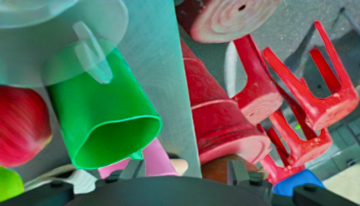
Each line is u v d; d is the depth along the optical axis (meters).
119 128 0.537
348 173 4.854
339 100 2.612
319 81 3.645
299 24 2.693
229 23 1.368
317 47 3.084
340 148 5.068
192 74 1.620
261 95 1.966
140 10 0.500
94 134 0.532
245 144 1.556
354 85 4.155
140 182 0.098
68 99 0.467
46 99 0.555
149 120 0.517
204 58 2.507
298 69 3.245
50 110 0.578
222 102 1.585
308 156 3.313
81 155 0.506
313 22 2.755
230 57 2.634
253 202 0.096
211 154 1.477
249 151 1.644
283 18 2.547
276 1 1.386
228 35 1.422
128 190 0.093
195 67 1.658
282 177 3.542
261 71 2.012
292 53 2.979
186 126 0.818
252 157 1.726
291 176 3.569
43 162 0.682
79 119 0.454
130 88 0.476
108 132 0.536
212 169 1.500
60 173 0.728
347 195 4.779
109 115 0.444
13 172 0.606
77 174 0.715
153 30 0.540
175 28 0.558
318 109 2.627
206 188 0.095
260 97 1.966
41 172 0.705
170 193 0.090
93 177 0.791
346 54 3.435
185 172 1.027
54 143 0.651
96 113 0.444
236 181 0.197
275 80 3.216
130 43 0.540
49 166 0.701
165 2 0.508
